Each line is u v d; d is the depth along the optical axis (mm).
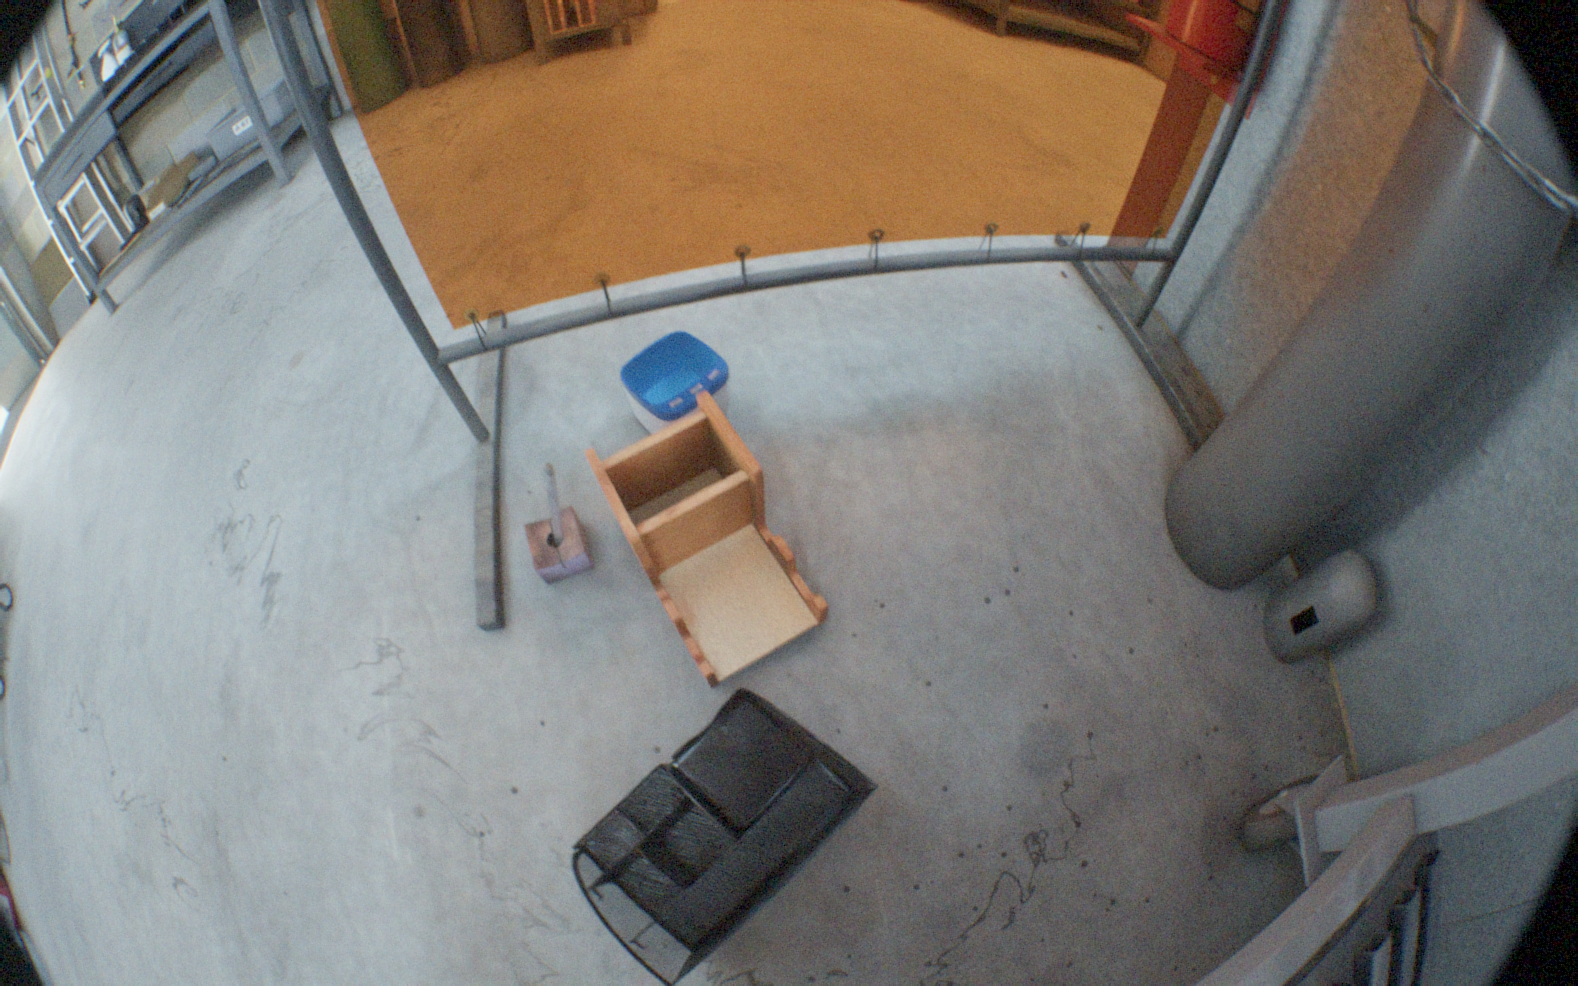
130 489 677
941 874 460
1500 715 173
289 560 611
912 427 690
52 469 731
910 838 479
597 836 481
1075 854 456
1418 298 204
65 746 387
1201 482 549
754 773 513
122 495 670
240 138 1125
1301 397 371
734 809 494
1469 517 262
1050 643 564
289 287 906
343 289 873
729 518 573
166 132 1007
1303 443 380
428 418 712
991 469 663
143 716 472
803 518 636
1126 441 682
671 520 516
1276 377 412
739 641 552
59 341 1175
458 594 596
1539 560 141
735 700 501
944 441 681
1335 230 389
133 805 392
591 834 458
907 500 645
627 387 633
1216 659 539
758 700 492
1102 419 698
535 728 530
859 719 536
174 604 569
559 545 597
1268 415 424
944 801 494
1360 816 237
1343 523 484
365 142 1247
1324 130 335
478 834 473
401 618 580
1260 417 438
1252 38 361
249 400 756
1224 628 556
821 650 569
